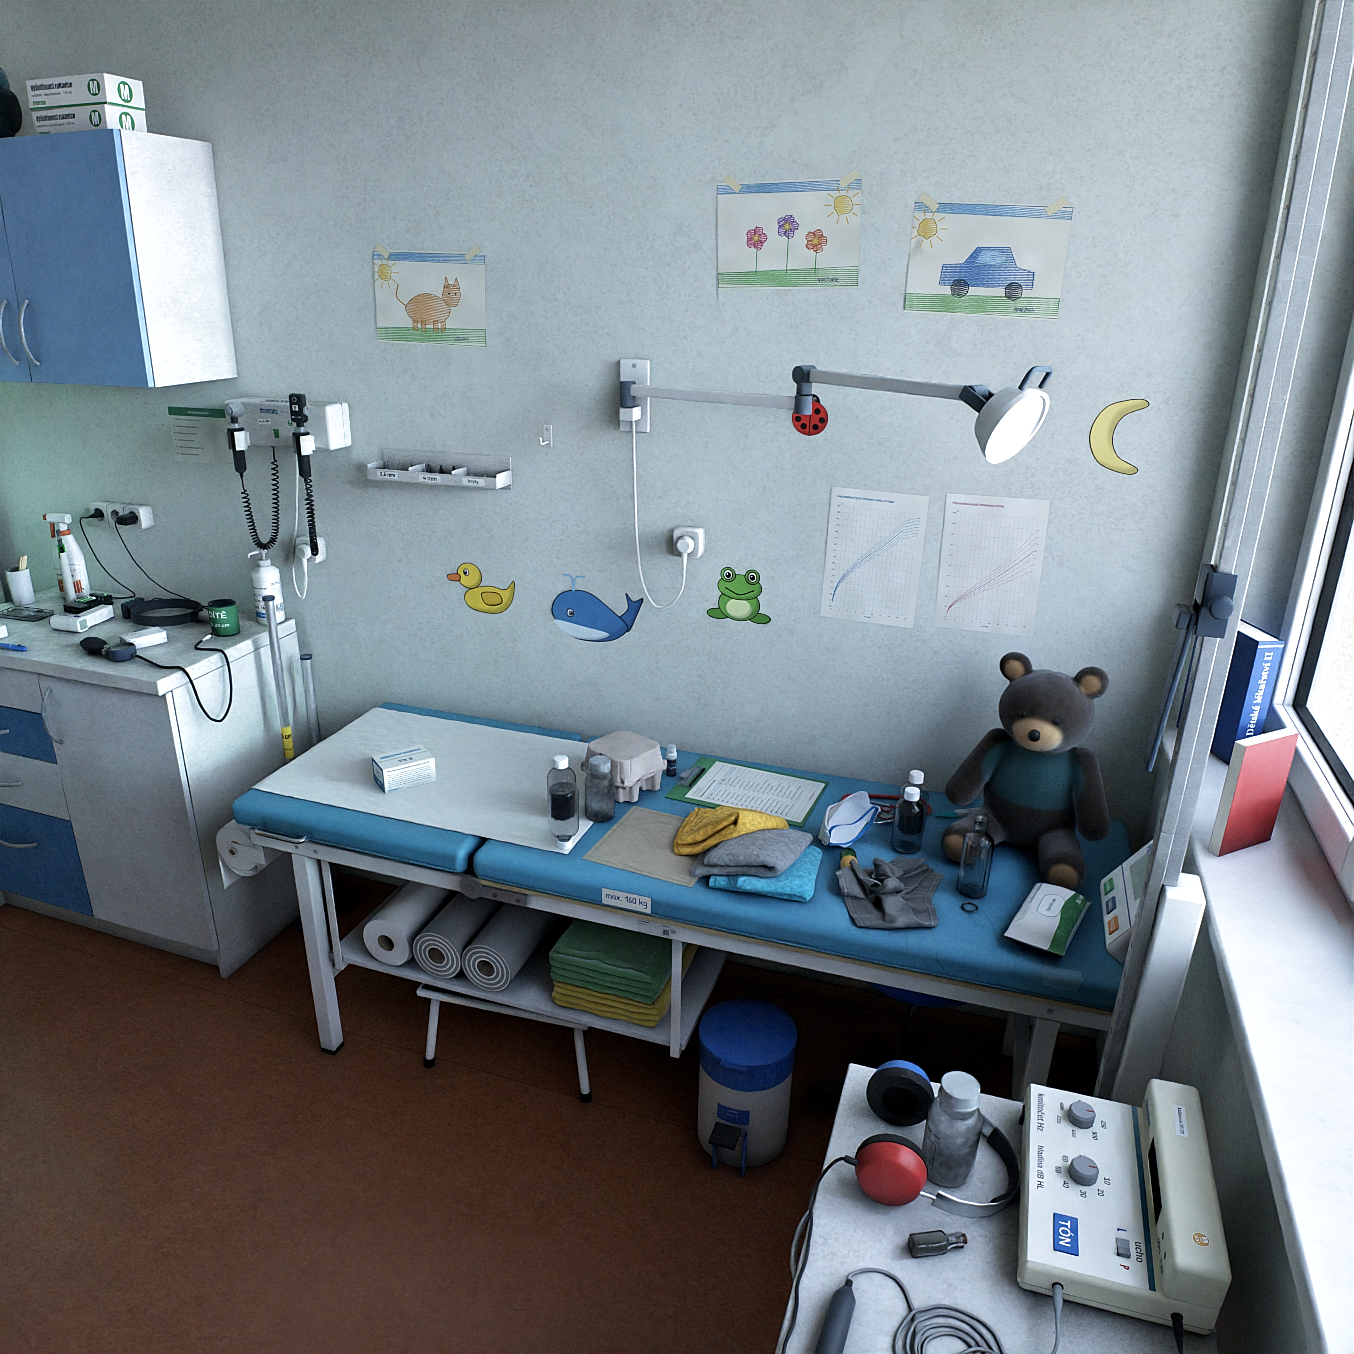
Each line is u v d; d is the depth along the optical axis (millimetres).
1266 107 1696
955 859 1986
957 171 1890
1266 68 1677
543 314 2252
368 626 2706
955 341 1997
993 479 2064
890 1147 1134
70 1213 1949
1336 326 1694
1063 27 1753
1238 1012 1191
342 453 2547
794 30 1894
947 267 1954
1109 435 1963
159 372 2323
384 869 2127
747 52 1934
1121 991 1405
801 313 2074
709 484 2264
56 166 2178
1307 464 1781
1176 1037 1633
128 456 2777
